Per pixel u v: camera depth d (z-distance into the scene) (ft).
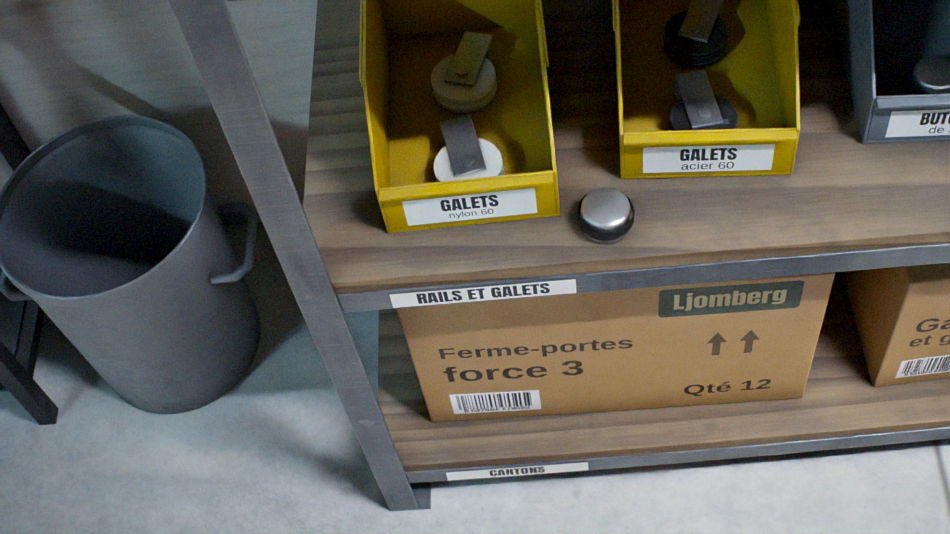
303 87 4.827
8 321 5.042
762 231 3.316
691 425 4.382
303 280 3.328
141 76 4.730
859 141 3.449
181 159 4.674
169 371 4.752
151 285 4.275
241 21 4.501
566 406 4.396
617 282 3.411
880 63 3.585
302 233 3.141
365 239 3.443
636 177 3.449
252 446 4.968
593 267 3.348
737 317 3.881
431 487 4.786
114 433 5.067
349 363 3.728
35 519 4.882
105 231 5.054
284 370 5.150
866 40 3.294
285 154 5.182
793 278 3.695
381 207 3.337
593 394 4.315
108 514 4.863
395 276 3.363
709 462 4.716
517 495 4.729
